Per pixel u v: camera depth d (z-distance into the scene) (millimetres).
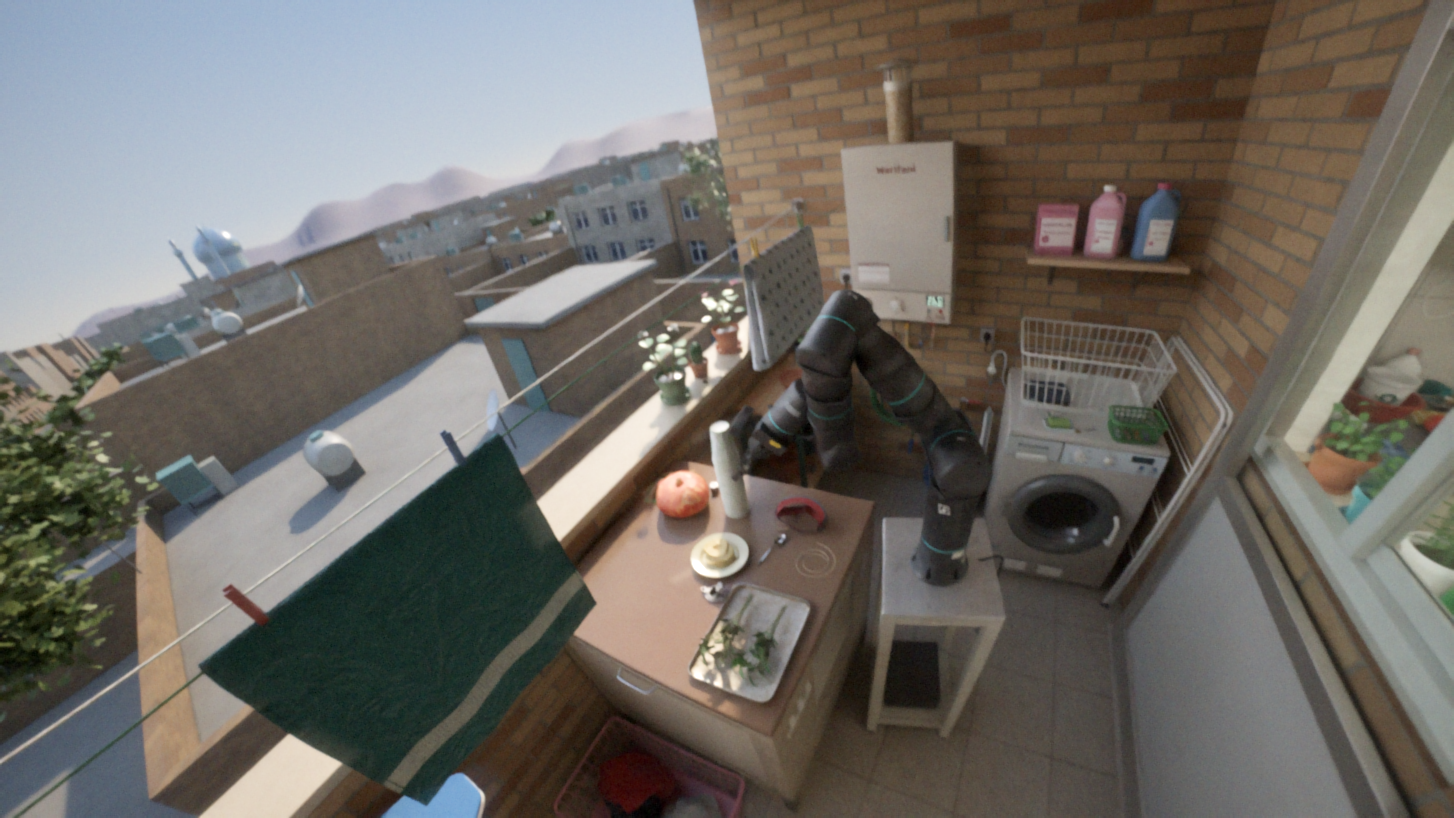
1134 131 1281
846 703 1638
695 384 2002
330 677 437
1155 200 1274
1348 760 513
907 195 1570
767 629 1052
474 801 815
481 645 631
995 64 1384
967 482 890
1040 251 1570
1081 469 1528
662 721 1338
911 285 1761
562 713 1404
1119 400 1465
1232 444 1016
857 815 1289
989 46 1360
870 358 884
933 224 1583
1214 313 1265
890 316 1886
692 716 1095
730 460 1333
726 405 2116
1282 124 922
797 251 1452
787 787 1121
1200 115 1156
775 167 2037
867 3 1459
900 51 1509
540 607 726
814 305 1604
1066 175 1471
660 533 1449
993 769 1311
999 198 1642
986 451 2307
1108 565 1671
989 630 1006
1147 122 1247
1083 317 1710
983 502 2383
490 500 628
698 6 1736
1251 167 1068
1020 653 1636
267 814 690
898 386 889
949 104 1540
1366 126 669
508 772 1208
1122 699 1336
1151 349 1620
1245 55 1018
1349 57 703
